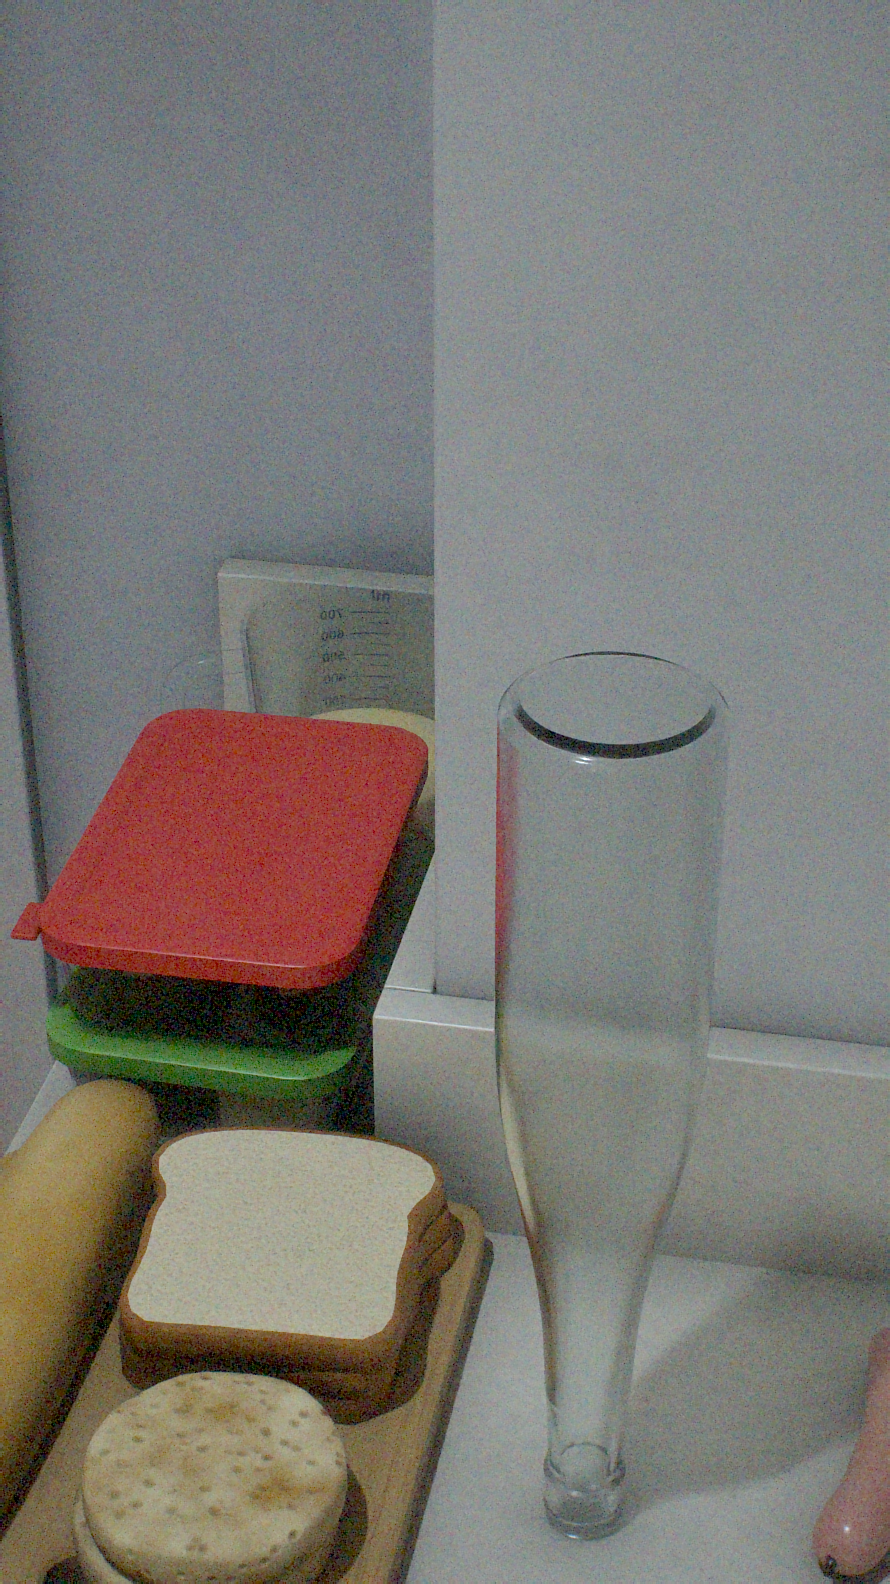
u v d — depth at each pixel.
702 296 0.815
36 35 1.180
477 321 0.834
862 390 0.821
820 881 0.920
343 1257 0.911
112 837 1.063
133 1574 0.806
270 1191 0.941
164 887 1.031
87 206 1.219
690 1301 0.977
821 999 0.946
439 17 0.785
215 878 1.036
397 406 1.242
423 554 1.281
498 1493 0.893
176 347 1.248
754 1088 0.949
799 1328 0.964
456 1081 0.974
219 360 1.247
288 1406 0.851
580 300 0.824
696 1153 0.970
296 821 1.074
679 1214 0.987
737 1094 0.951
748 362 0.823
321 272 1.213
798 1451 0.910
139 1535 0.803
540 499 0.863
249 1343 0.878
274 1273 0.903
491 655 0.898
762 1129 0.958
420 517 1.270
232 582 1.288
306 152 1.184
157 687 1.353
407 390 1.236
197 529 1.299
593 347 0.831
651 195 0.801
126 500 1.298
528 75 0.789
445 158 0.808
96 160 1.206
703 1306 0.974
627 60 0.781
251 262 1.218
